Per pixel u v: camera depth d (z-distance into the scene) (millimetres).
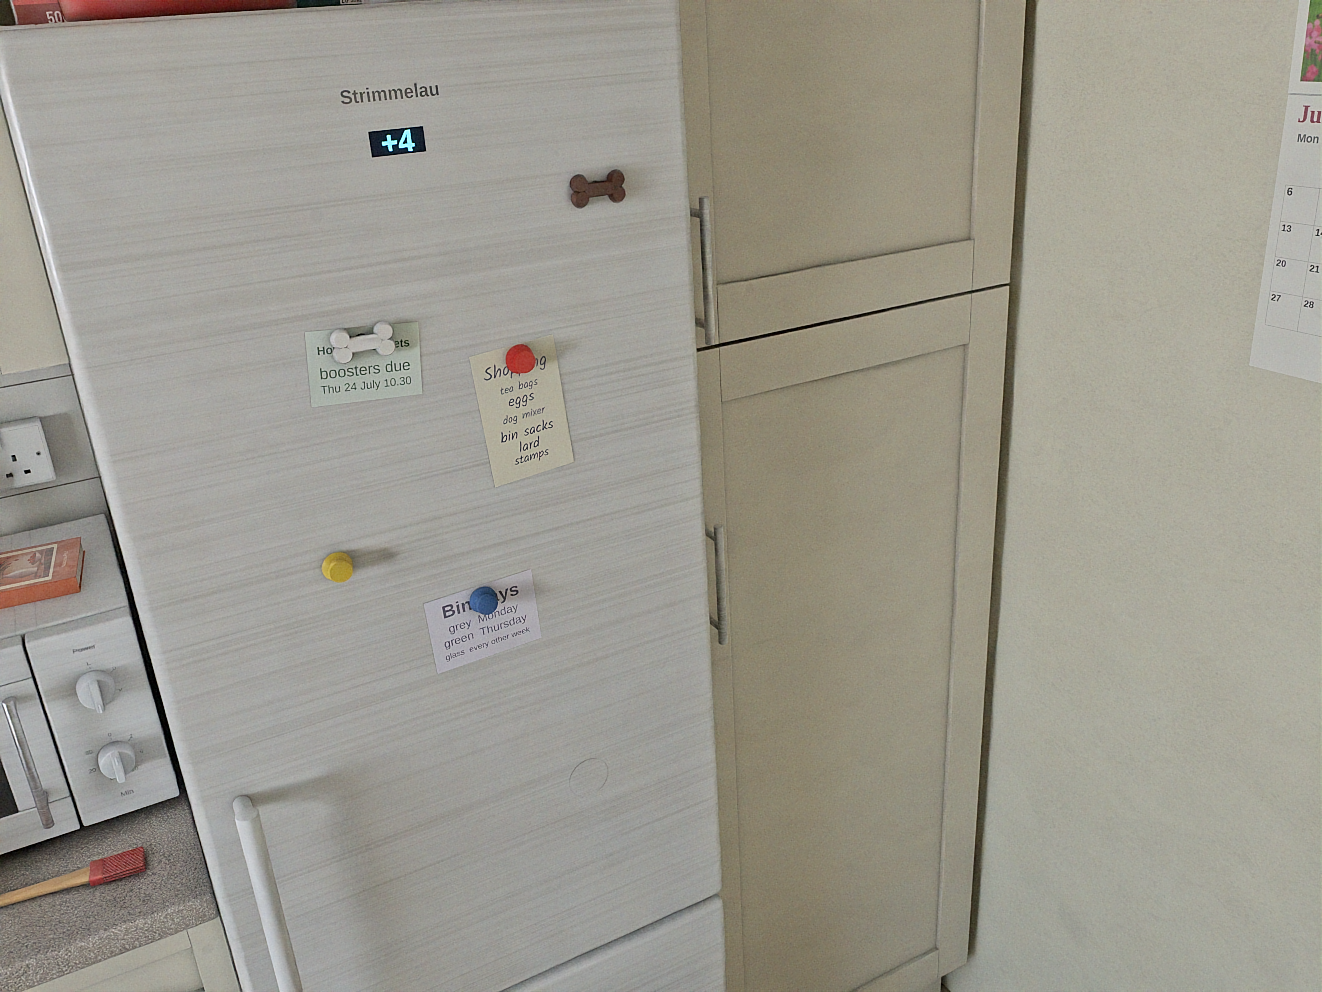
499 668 1232
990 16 1415
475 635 1203
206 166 936
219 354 988
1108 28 1376
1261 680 1405
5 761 1278
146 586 1020
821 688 1660
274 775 1141
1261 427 1323
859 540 1602
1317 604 1313
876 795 1798
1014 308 1623
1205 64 1276
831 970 1885
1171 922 1635
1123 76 1373
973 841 1950
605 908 1421
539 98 1054
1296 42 1174
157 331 957
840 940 1871
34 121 867
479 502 1156
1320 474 1272
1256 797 1453
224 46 914
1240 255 1294
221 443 1013
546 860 1350
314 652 1120
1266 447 1323
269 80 938
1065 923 1843
